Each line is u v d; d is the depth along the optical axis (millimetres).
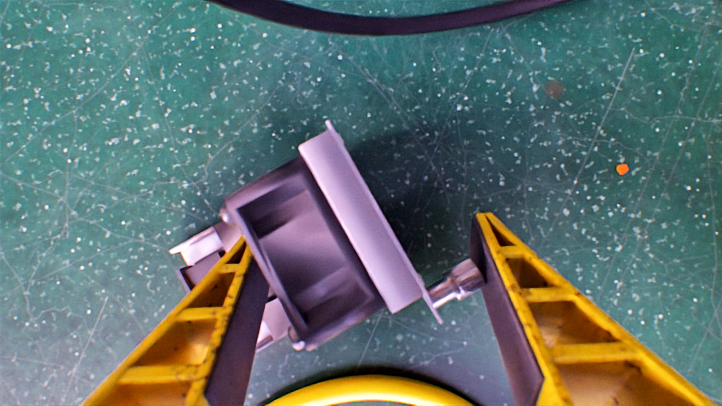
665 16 127
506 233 93
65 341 124
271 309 114
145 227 126
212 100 127
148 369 69
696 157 125
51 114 128
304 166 84
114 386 68
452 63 127
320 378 123
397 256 83
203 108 127
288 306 83
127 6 129
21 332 125
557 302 77
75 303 125
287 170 84
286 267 83
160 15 129
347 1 128
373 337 123
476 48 127
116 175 127
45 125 128
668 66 126
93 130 127
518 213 124
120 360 124
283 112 127
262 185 84
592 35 127
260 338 123
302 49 128
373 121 126
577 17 127
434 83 127
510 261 89
